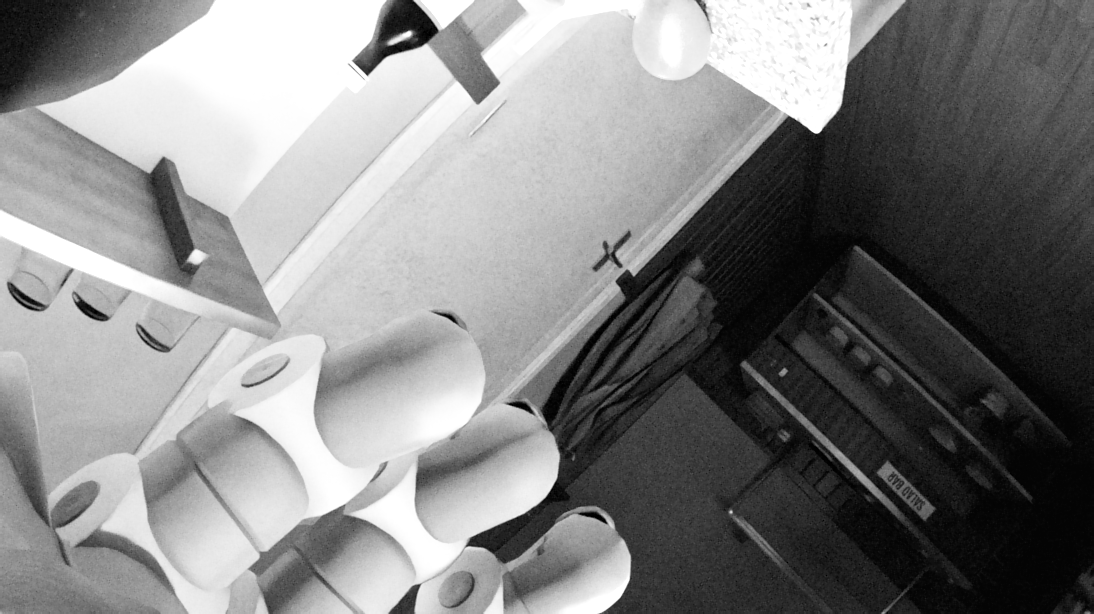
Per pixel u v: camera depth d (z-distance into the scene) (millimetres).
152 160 591
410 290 1165
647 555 2917
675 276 1845
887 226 2248
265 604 91
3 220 323
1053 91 1012
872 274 2452
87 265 404
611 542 120
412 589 2603
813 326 2791
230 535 76
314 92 689
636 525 2991
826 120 471
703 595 2745
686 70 475
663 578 2847
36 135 420
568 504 3158
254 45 592
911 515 1994
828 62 394
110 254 421
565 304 1667
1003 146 1310
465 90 872
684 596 2777
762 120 1684
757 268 2758
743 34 445
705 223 1924
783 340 2728
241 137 659
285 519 86
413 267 1124
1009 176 1371
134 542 65
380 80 781
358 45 686
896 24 1333
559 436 1857
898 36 1364
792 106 476
